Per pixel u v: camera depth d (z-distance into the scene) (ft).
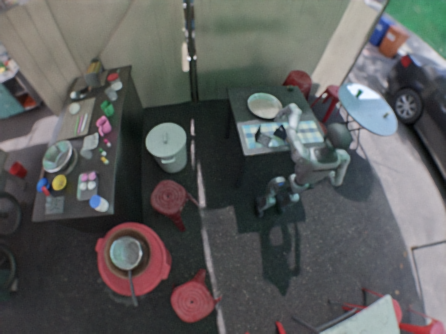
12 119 8.115
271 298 4.893
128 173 5.090
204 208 6.279
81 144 4.273
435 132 6.662
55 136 4.380
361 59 12.435
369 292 4.774
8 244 4.881
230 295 4.941
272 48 6.630
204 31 5.684
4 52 5.929
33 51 4.347
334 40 6.397
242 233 5.908
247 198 6.502
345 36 6.198
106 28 4.871
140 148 6.710
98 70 5.212
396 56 13.342
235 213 6.231
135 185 5.542
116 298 4.645
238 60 6.953
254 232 5.931
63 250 5.164
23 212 5.573
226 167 7.062
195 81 8.025
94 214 3.447
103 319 4.250
